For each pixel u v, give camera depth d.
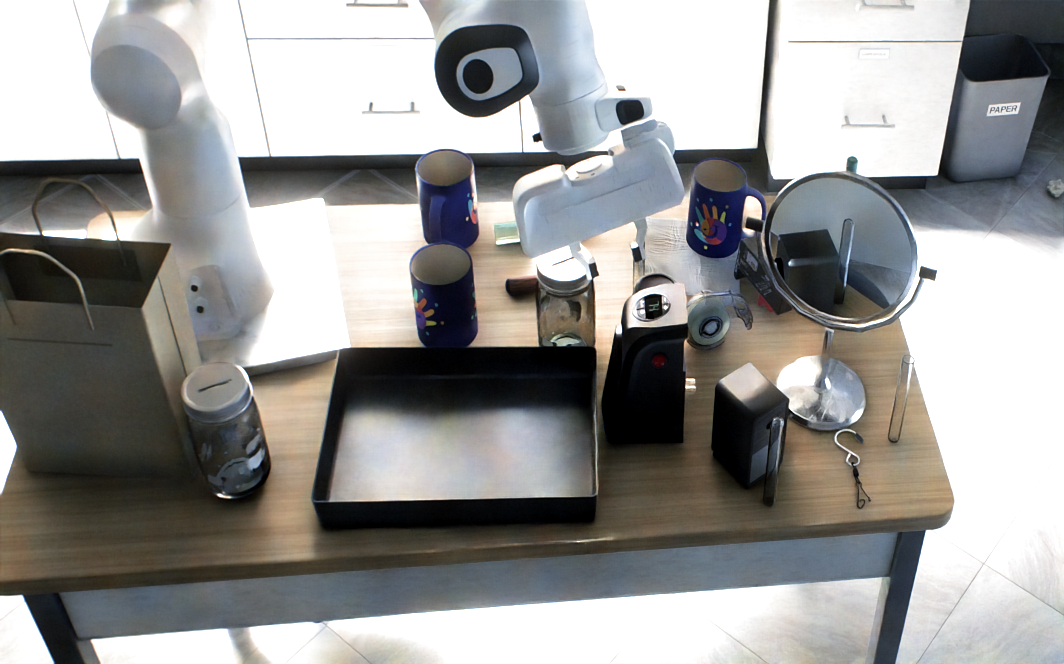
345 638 2.264
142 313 1.319
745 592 2.413
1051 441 2.754
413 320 1.692
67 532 1.418
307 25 2.816
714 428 1.551
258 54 2.840
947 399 2.809
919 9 2.902
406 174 3.153
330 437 1.512
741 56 3.040
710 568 1.605
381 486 1.497
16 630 2.213
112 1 1.388
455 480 1.514
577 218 1.440
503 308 1.724
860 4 2.869
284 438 1.537
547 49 1.334
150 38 1.348
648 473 1.555
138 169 3.050
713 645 2.328
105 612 1.477
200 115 1.448
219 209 1.549
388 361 1.601
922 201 3.281
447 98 1.340
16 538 1.406
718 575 1.616
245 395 1.396
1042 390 2.857
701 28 2.976
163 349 1.375
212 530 1.438
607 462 1.560
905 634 2.384
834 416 1.631
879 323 1.568
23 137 2.875
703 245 1.815
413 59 2.908
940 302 3.024
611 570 1.576
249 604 1.509
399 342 1.663
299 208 1.796
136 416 1.414
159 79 1.351
